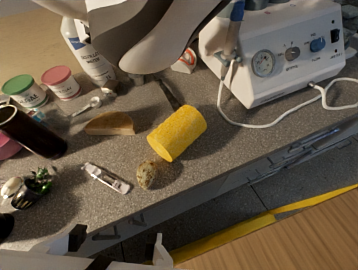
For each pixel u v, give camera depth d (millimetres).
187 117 359
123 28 116
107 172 390
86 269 105
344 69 523
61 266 108
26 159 428
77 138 453
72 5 177
